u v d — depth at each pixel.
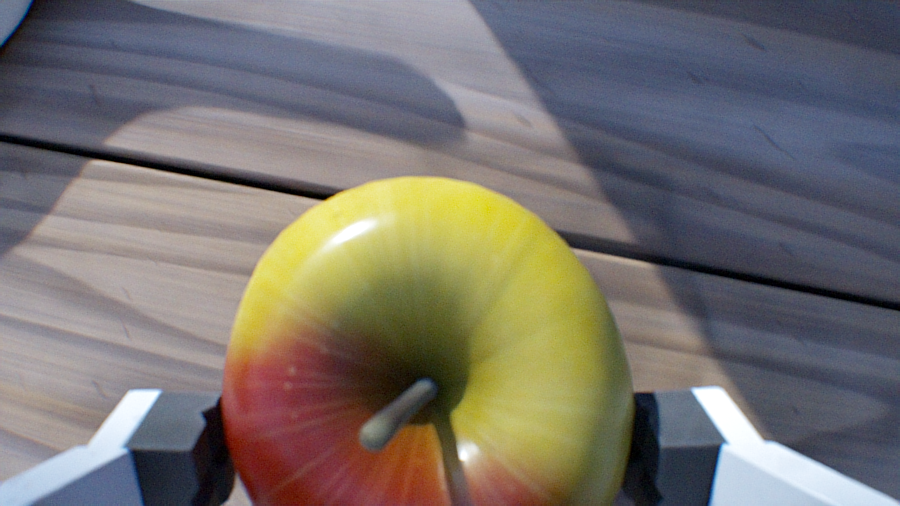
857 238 0.137
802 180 0.139
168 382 0.135
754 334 0.134
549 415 0.077
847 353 0.133
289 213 0.140
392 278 0.080
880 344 0.133
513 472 0.076
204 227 0.140
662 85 0.144
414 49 0.146
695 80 0.144
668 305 0.135
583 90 0.144
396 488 0.076
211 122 0.144
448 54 0.146
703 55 0.145
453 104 0.144
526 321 0.079
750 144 0.141
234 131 0.144
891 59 0.144
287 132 0.144
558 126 0.142
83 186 0.143
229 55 0.147
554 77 0.144
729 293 0.135
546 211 0.139
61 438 0.133
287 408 0.077
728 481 0.085
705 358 0.133
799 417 0.131
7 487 0.072
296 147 0.143
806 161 0.140
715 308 0.135
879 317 0.134
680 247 0.137
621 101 0.143
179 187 0.142
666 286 0.136
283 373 0.077
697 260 0.137
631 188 0.140
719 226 0.138
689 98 0.143
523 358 0.079
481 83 0.144
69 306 0.138
